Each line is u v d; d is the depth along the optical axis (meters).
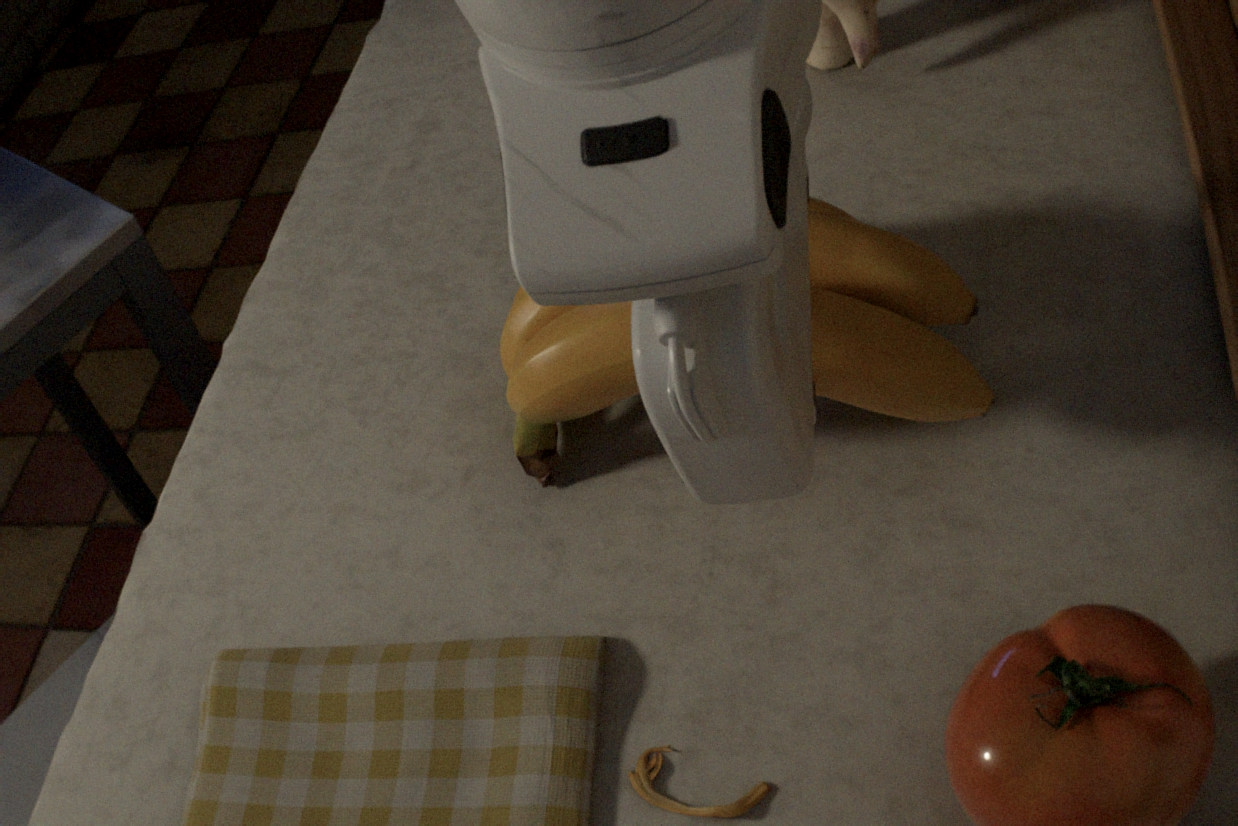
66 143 2.399
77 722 0.538
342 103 0.792
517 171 0.352
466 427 0.599
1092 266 0.582
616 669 0.503
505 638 0.514
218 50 2.487
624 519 0.548
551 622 0.523
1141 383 0.535
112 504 1.760
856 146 0.666
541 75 0.351
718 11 0.334
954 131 0.659
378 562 0.561
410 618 0.539
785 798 0.455
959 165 0.642
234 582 0.570
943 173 0.641
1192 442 0.511
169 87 2.440
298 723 0.507
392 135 0.758
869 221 0.629
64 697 1.237
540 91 0.353
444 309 0.652
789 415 0.399
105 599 1.654
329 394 0.632
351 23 2.436
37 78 2.601
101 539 1.723
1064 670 0.390
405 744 0.493
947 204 0.627
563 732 0.480
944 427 0.543
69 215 0.819
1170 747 0.377
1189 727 0.382
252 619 0.555
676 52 0.338
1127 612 0.410
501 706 0.492
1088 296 0.572
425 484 0.583
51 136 2.430
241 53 2.458
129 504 1.316
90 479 1.801
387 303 0.664
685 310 0.363
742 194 0.332
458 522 0.565
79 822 0.505
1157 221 0.591
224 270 2.033
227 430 0.631
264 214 2.104
